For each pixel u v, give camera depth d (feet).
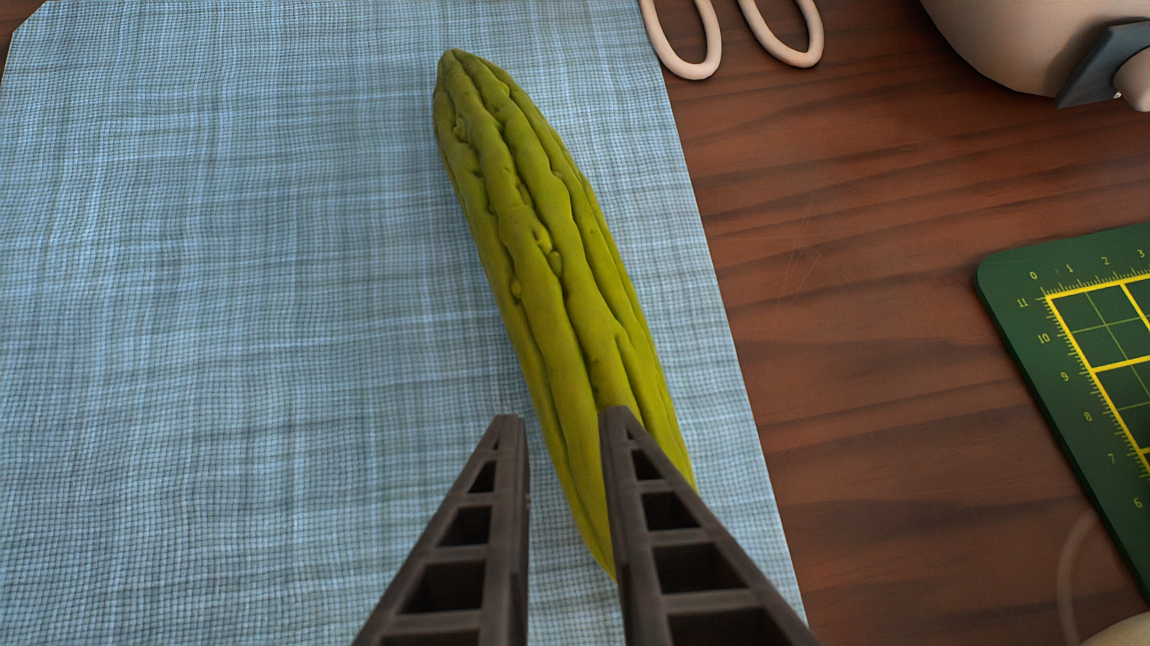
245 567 0.694
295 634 0.671
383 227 0.861
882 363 0.814
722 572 0.336
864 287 0.855
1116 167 0.945
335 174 0.891
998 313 0.834
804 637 0.284
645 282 0.842
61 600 0.676
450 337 0.804
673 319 0.823
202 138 0.907
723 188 0.909
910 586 0.713
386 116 0.932
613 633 0.681
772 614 0.297
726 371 0.798
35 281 0.815
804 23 1.036
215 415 0.757
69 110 0.918
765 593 0.308
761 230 0.884
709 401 0.782
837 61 1.007
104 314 0.801
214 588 0.685
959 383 0.807
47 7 0.992
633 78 0.974
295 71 0.958
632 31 1.010
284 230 0.855
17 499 0.714
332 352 0.791
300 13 1.003
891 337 0.829
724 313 0.828
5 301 0.804
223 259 0.835
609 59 0.987
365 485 0.731
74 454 0.734
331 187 0.883
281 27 0.991
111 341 0.788
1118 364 0.812
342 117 0.929
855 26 1.037
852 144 0.946
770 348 0.817
